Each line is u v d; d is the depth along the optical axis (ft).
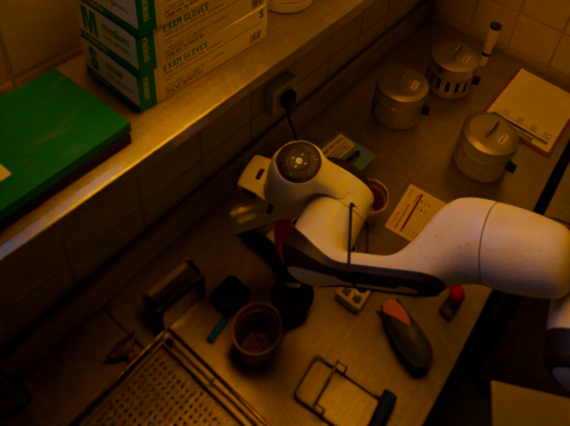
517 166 5.065
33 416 3.101
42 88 2.303
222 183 4.249
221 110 2.540
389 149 5.023
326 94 5.186
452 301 3.856
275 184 2.801
